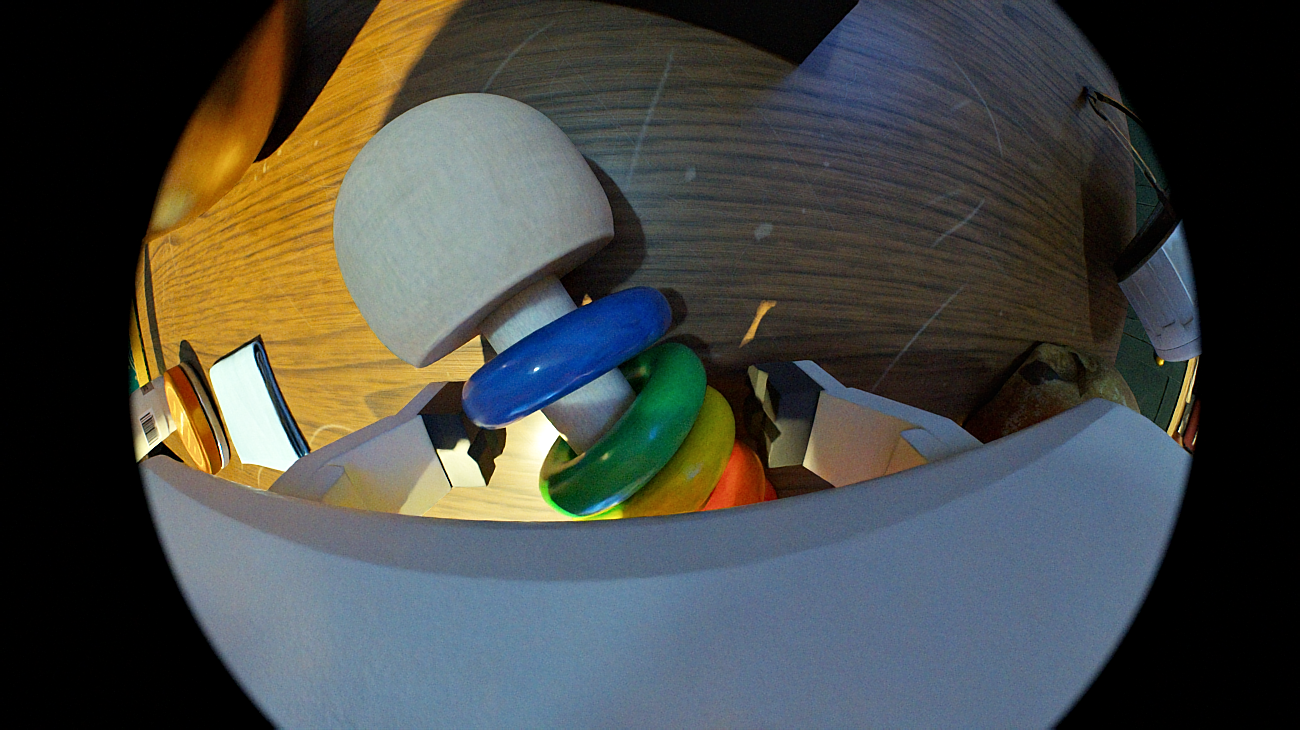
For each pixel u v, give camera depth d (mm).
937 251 72
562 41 53
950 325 80
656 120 61
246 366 71
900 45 51
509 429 87
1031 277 74
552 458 61
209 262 58
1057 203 64
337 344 76
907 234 71
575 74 56
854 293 76
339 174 58
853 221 70
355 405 83
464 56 52
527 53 53
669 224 70
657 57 56
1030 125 55
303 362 77
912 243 72
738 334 80
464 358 79
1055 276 74
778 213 69
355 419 85
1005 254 72
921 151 63
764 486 62
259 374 72
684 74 58
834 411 56
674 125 62
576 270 73
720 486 61
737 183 67
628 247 72
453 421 52
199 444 68
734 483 60
